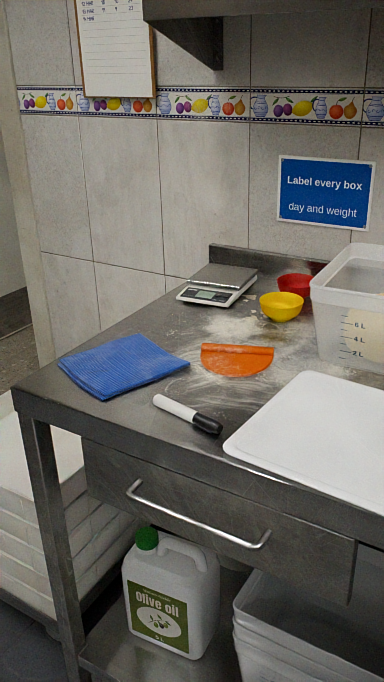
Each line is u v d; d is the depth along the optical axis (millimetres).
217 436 862
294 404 916
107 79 1476
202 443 848
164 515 861
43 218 1811
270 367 1042
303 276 1344
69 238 1787
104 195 1650
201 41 1275
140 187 1575
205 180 1465
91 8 1420
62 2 1477
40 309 1968
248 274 1369
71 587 1221
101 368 1033
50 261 1869
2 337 3189
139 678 1247
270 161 1356
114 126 1542
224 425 886
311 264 1369
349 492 733
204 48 1291
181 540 1297
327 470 772
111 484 968
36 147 1712
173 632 1259
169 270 1635
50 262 1871
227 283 1321
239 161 1397
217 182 1449
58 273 1872
